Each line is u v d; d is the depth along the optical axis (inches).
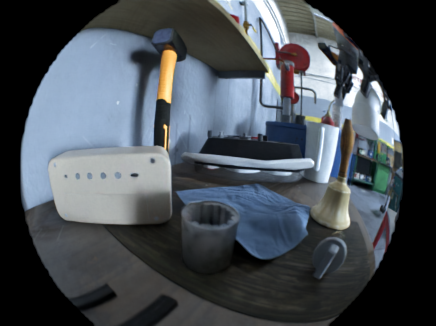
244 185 13.82
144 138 14.78
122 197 6.49
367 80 4.66
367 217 64.93
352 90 120.84
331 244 4.27
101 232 6.03
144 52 11.59
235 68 20.82
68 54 4.84
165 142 11.77
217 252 4.62
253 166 14.10
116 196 6.39
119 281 3.84
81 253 4.32
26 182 4.36
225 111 27.97
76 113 8.19
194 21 8.93
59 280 2.13
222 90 25.61
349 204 10.41
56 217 5.66
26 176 4.37
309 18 83.05
